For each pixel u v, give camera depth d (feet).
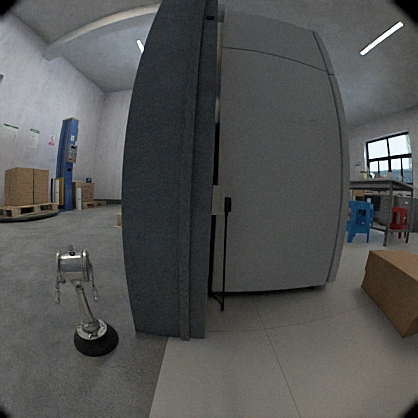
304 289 2.215
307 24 3.524
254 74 1.736
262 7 3.297
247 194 1.929
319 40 1.567
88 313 1.060
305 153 1.862
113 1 3.436
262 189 1.921
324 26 3.187
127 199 1.220
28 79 4.763
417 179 5.814
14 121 5.171
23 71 3.939
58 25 3.311
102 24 4.635
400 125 6.449
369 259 1.878
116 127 15.486
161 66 1.084
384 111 7.354
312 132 1.825
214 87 1.113
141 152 1.179
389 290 1.204
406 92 3.743
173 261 1.275
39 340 0.795
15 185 4.954
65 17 2.958
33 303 1.231
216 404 0.671
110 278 2.349
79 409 0.368
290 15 3.334
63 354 0.798
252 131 1.840
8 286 1.247
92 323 1.064
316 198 1.928
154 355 1.109
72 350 0.888
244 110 1.808
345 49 4.000
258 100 1.787
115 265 2.839
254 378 0.889
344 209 1.942
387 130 8.120
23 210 6.093
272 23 1.561
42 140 8.310
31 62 4.136
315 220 1.962
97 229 5.403
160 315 1.341
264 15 3.776
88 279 1.002
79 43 5.412
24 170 5.369
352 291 1.900
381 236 5.310
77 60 8.054
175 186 1.209
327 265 2.040
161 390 0.763
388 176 3.922
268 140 1.851
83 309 1.034
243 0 3.075
